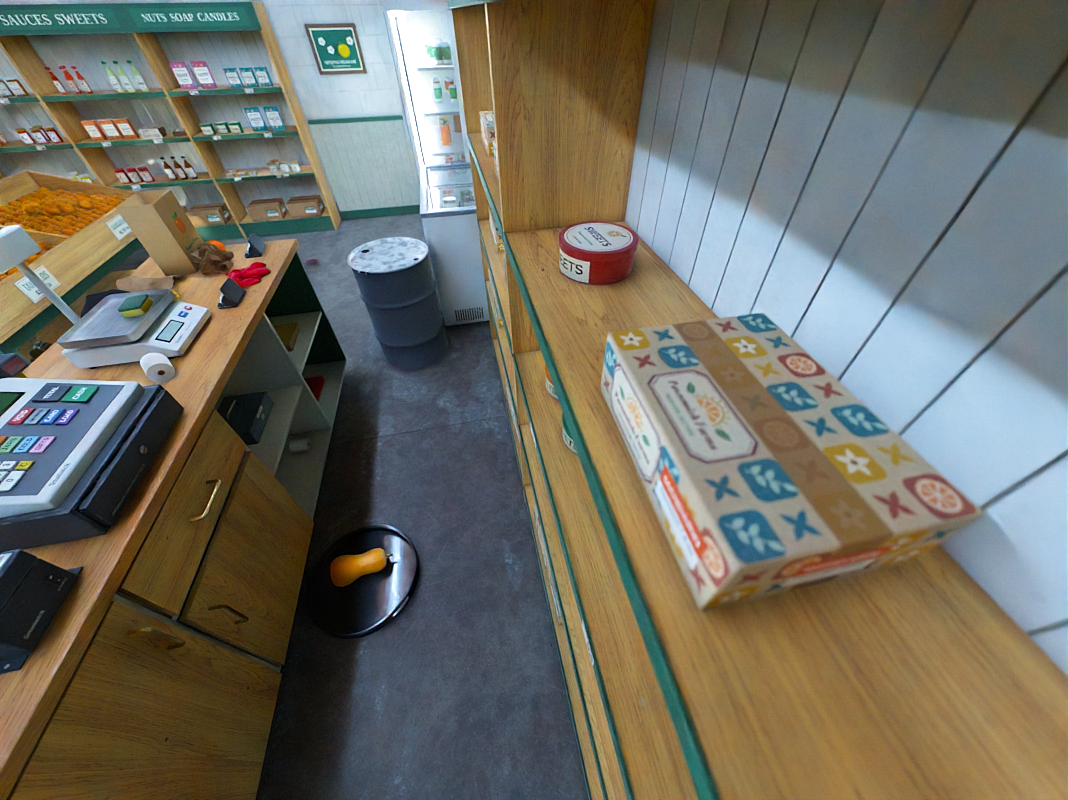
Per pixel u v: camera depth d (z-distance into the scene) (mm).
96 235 2579
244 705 1162
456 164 3192
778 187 544
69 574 804
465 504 1959
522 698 1403
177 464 1057
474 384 2590
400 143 4288
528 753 1299
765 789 285
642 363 468
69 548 873
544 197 968
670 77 751
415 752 1304
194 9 3126
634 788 566
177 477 1057
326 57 3702
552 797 1226
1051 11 284
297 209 4266
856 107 426
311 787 1248
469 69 1680
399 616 1599
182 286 1715
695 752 297
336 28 3586
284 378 1895
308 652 1512
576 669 964
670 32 729
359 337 2981
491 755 1297
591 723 893
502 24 736
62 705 713
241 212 4306
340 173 4359
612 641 698
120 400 1016
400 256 2358
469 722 1357
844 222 460
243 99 3782
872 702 319
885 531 315
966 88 336
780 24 501
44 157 3763
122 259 2790
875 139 413
